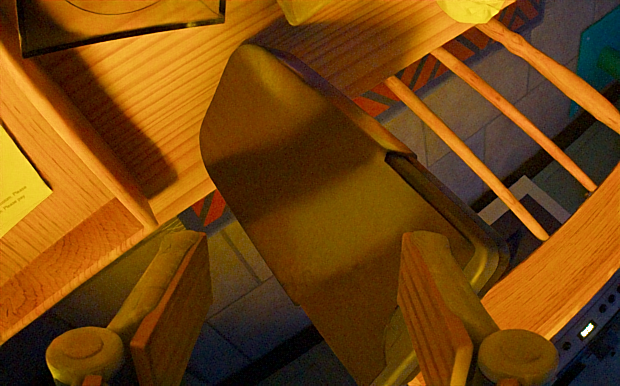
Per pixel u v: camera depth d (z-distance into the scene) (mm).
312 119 219
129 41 238
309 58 309
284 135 233
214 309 1715
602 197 488
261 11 269
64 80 230
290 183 228
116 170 247
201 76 276
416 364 181
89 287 1330
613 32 2096
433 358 106
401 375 180
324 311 206
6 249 261
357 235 195
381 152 188
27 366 1378
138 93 260
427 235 138
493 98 579
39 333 1324
